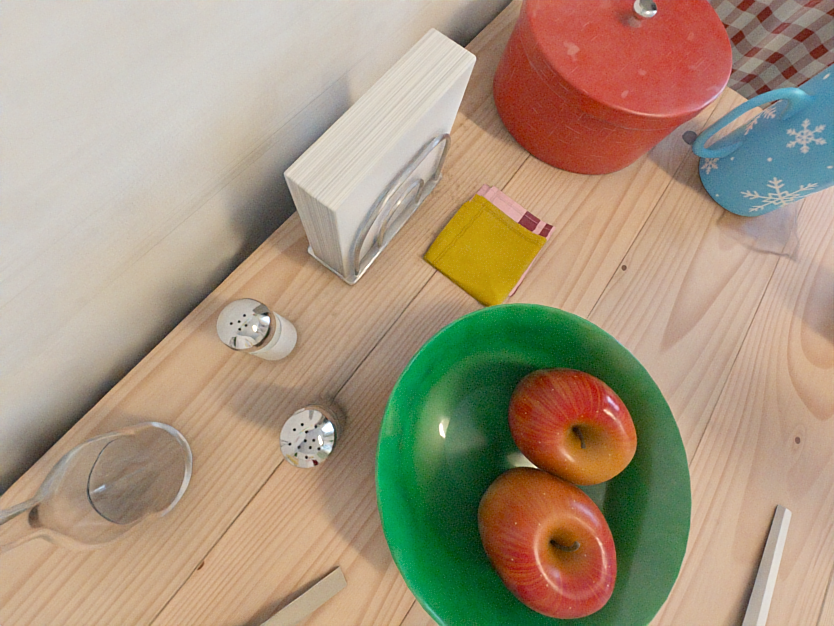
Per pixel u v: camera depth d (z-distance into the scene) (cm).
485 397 27.7
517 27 31.8
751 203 34.9
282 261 30.0
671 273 34.1
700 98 28.7
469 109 36.7
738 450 30.0
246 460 25.7
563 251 33.4
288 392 27.2
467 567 22.8
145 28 15.1
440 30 37.6
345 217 19.8
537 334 26.3
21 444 25.9
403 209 32.1
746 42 52.0
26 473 24.0
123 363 29.8
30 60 12.8
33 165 15.0
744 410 31.1
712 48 30.5
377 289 30.3
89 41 13.8
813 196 38.9
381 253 31.3
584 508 19.5
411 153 23.0
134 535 23.7
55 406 26.2
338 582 24.1
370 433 27.1
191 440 25.6
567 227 34.2
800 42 49.8
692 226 35.9
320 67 25.8
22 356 20.9
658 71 28.9
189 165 21.8
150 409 25.9
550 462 20.9
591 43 28.9
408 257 31.4
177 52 16.8
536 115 32.3
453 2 35.9
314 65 25.2
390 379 28.4
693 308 33.3
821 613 27.3
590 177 36.1
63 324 21.9
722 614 26.5
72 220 18.0
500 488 21.4
